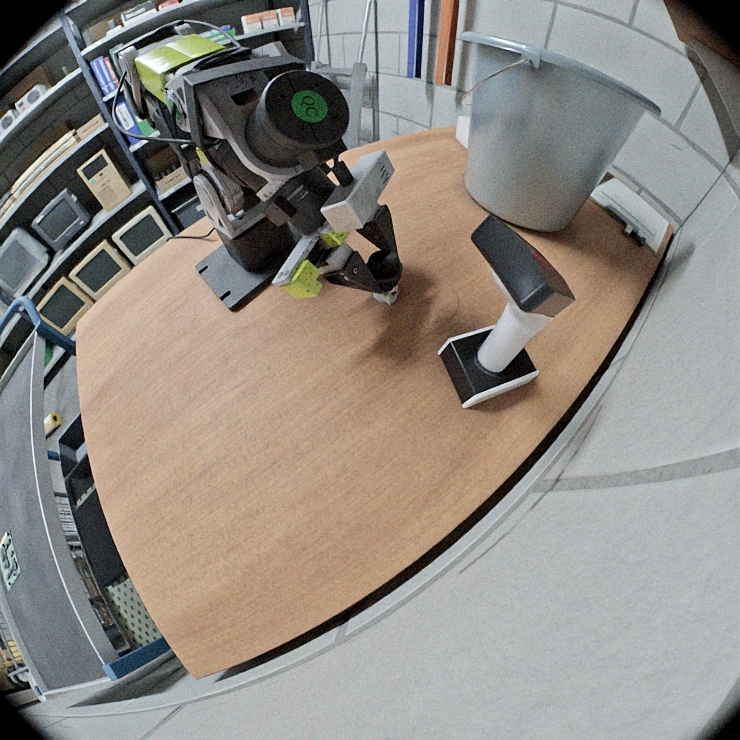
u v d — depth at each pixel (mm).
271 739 65
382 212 247
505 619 94
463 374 259
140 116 164
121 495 234
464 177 394
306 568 217
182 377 288
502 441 257
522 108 200
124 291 351
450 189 409
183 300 332
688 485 65
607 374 288
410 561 220
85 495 540
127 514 226
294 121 110
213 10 508
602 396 250
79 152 728
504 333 207
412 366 288
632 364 226
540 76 151
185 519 230
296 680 132
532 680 51
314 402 275
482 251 131
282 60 104
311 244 214
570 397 271
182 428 266
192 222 1473
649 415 133
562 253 355
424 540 226
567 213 320
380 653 127
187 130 133
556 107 175
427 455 255
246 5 582
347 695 94
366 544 226
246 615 196
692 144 245
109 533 482
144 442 259
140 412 272
